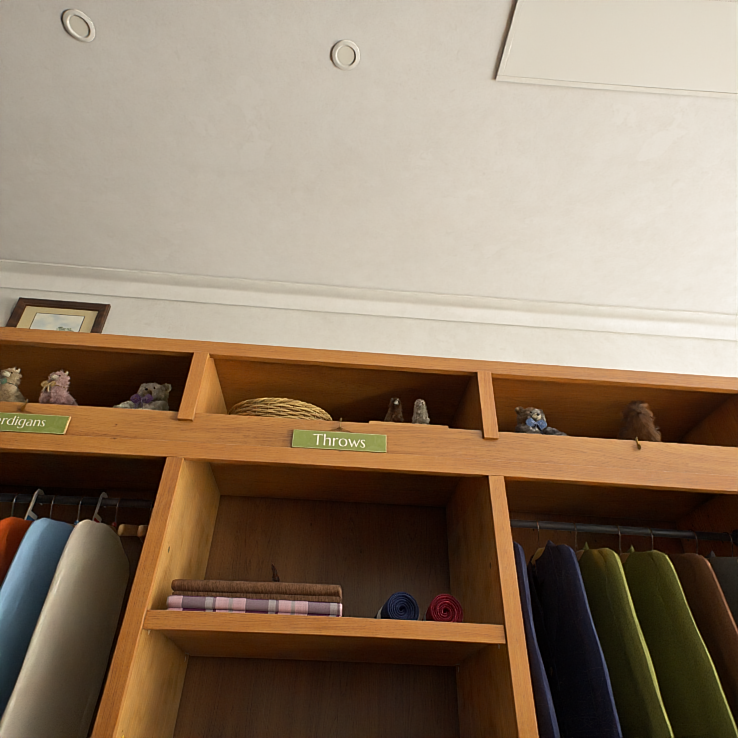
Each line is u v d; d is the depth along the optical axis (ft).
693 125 6.981
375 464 5.044
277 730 5.466
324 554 6.455
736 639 4.563
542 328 9.736
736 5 5.899
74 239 8.800
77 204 8.234
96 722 3.806
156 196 8.065
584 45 6.221
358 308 9.602
